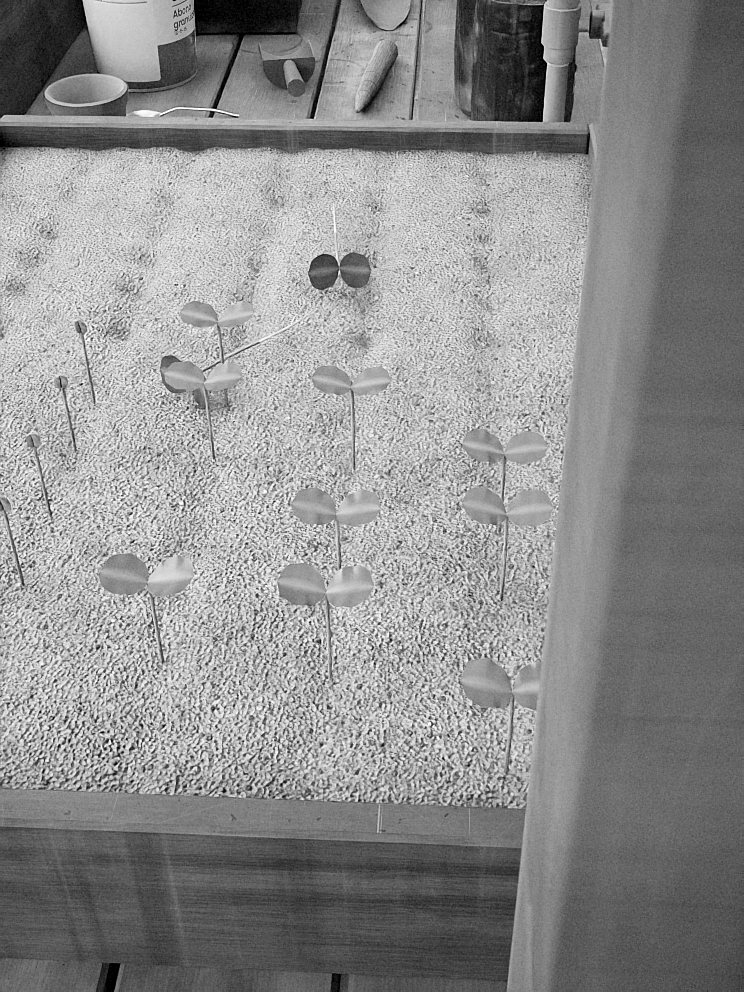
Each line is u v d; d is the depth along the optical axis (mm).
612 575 144
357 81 1608
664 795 169
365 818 597
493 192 1152
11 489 822
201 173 1176
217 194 1143
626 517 138
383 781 641
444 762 650
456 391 900
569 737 165
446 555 769
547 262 1043
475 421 877
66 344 959
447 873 603
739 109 108
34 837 603
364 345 970
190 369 813
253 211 1123
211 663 702
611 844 176
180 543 785
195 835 595
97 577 758
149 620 730
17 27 1497
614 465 135
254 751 659
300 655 707
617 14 134
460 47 1476
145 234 1093
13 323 985
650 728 160
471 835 589
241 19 1724
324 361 934
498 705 595
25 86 1531
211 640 714
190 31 1581
